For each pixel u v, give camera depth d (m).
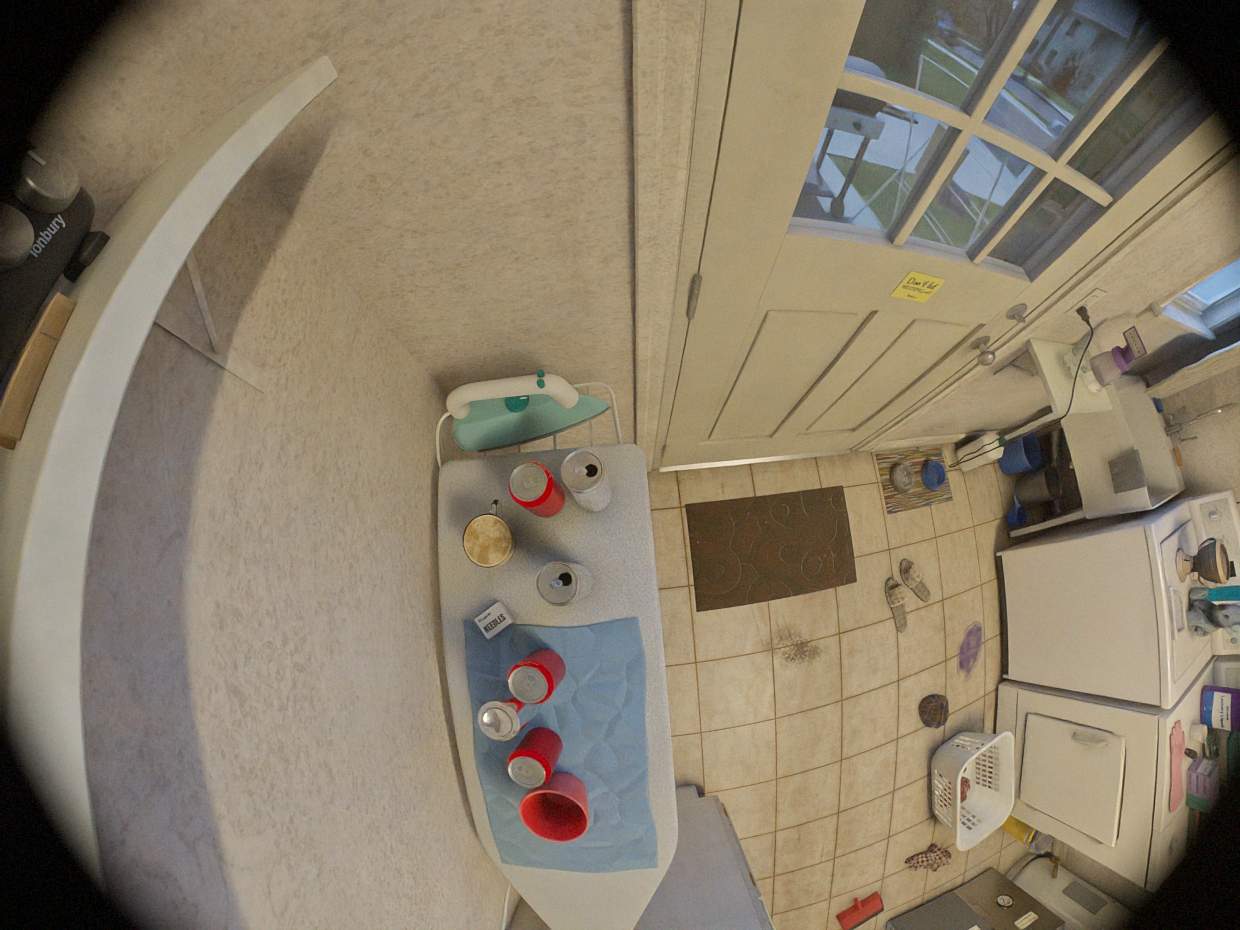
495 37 0.188
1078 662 0.760
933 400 1.039
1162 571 0.481
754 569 1.448
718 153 0.341
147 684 0.113
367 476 0.499
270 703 0.230
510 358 0.717
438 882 0.343
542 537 0.638
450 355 0.675
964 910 0.647
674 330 0.682
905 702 1.240
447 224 0.393
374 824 0.293
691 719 1.287
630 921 0.401
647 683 0.566
